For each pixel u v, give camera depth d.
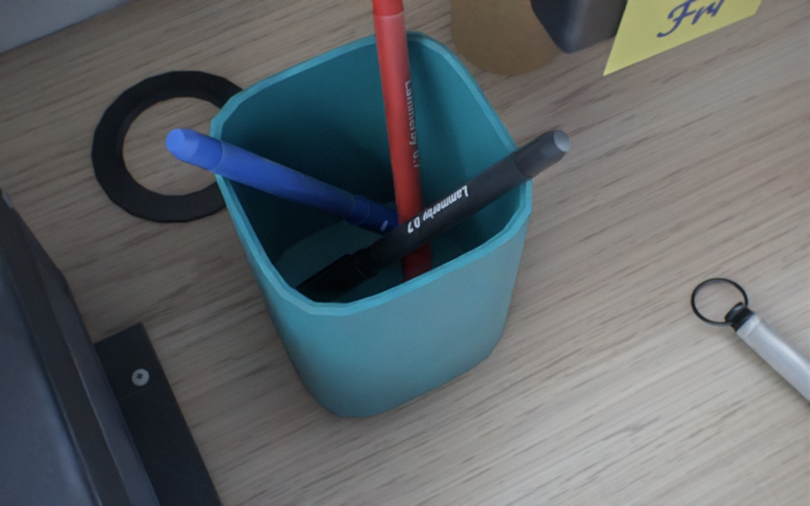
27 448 0.251
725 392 0.389
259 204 0.370
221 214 0.420
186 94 0.442
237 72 0.447
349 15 0.459
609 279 0.407
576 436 0.383
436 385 0.387
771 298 0.403
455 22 0.440
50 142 0.434
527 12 0.409
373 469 0.379
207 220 0.419
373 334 0.314
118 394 0.388
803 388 0.381
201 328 0.401
